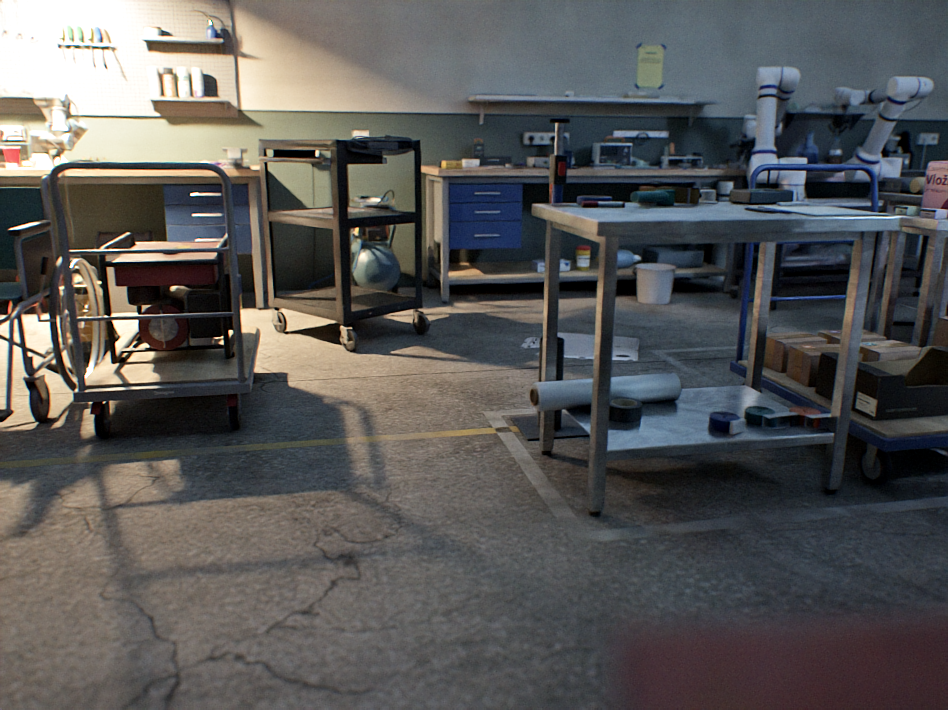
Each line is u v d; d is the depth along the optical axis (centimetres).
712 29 593.1
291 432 296.8
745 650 34.0
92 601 187.6
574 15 568.9
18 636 174.4
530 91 576.1
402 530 222.7
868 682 33.7
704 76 601.2
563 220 229.6
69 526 223.7
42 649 170.0
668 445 231.4
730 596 191.7
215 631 176.4
